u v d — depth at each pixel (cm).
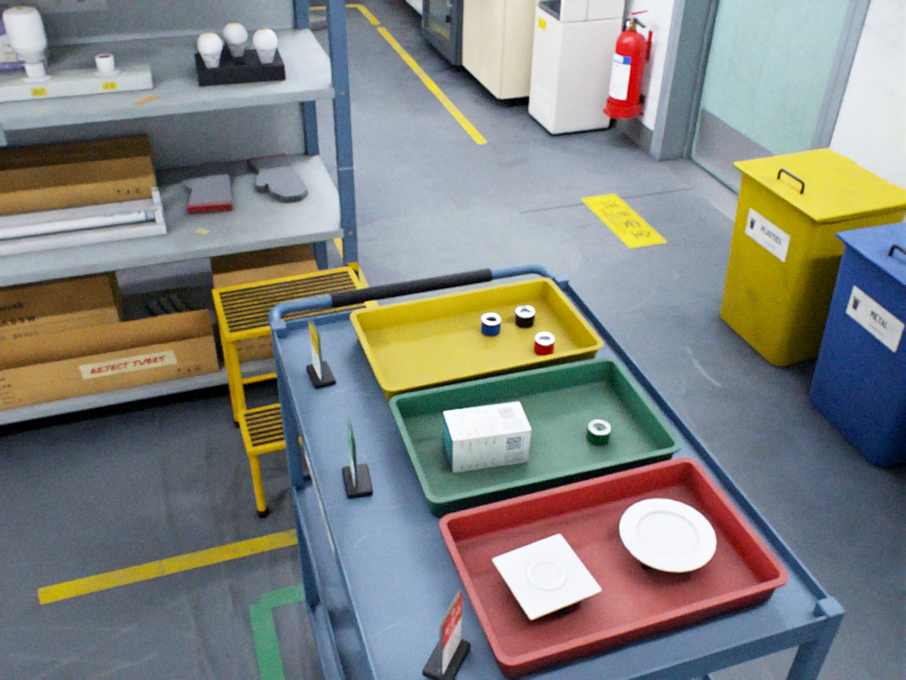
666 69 400.5
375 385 139.7
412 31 585.7
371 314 149.3
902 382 233.3
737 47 375.1
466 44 500.7
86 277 252.9
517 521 114.9
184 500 235.5
